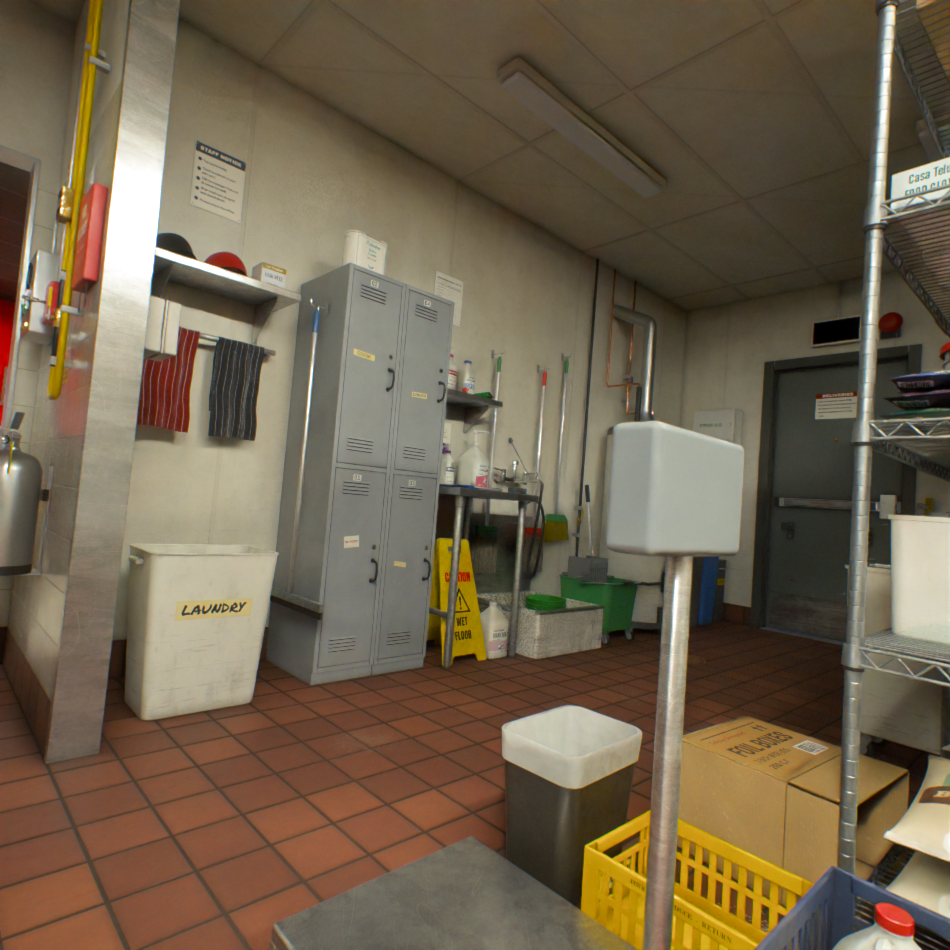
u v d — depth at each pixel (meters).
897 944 0.810
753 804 1.355
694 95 2.724
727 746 1.481
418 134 3.169
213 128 2.621
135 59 1.781
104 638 1.749
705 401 5.304
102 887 1.187
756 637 4.393
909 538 1.131
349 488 2.593
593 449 4.560
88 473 1.715
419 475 2.855
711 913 1.234
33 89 2.516
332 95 2.919
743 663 3.525
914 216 1.079
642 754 2.050
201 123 2.587
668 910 0.749
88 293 1.880
